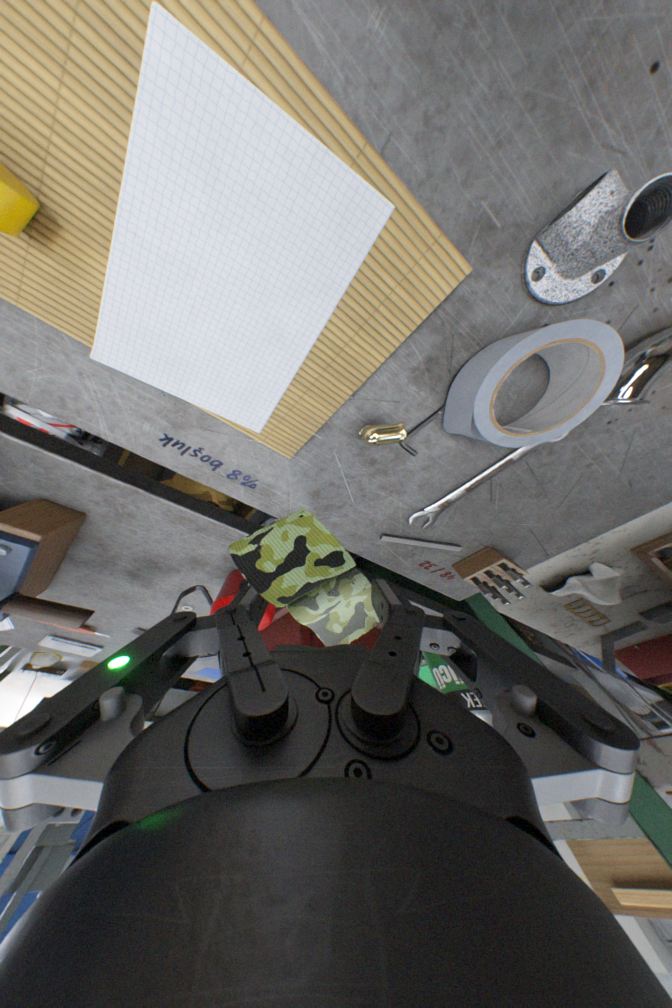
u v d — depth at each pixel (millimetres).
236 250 169
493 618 412
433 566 383
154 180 150
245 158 146
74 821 1106
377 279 180
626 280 188
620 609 530
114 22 121
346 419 244
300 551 122
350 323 195
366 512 315
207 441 253
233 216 160
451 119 143
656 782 226
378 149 149
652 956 1231
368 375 218
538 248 173
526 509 320
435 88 137
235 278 177
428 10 124
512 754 50
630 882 505
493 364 179
